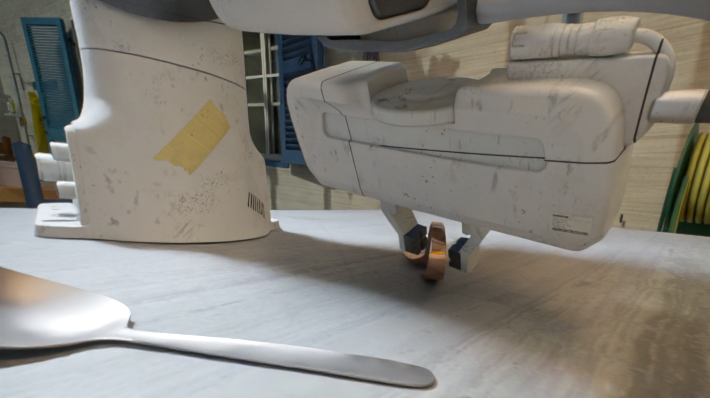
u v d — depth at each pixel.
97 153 0.309
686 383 0.158
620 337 0.197
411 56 1.892
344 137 0.234
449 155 0.194
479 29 0.138
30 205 1.122
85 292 0.176
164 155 0.317
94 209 0.313
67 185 0.334
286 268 0.272
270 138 3.031
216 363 0.139
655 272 0.372
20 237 0.305
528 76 0.164
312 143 0.250
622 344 0.189
